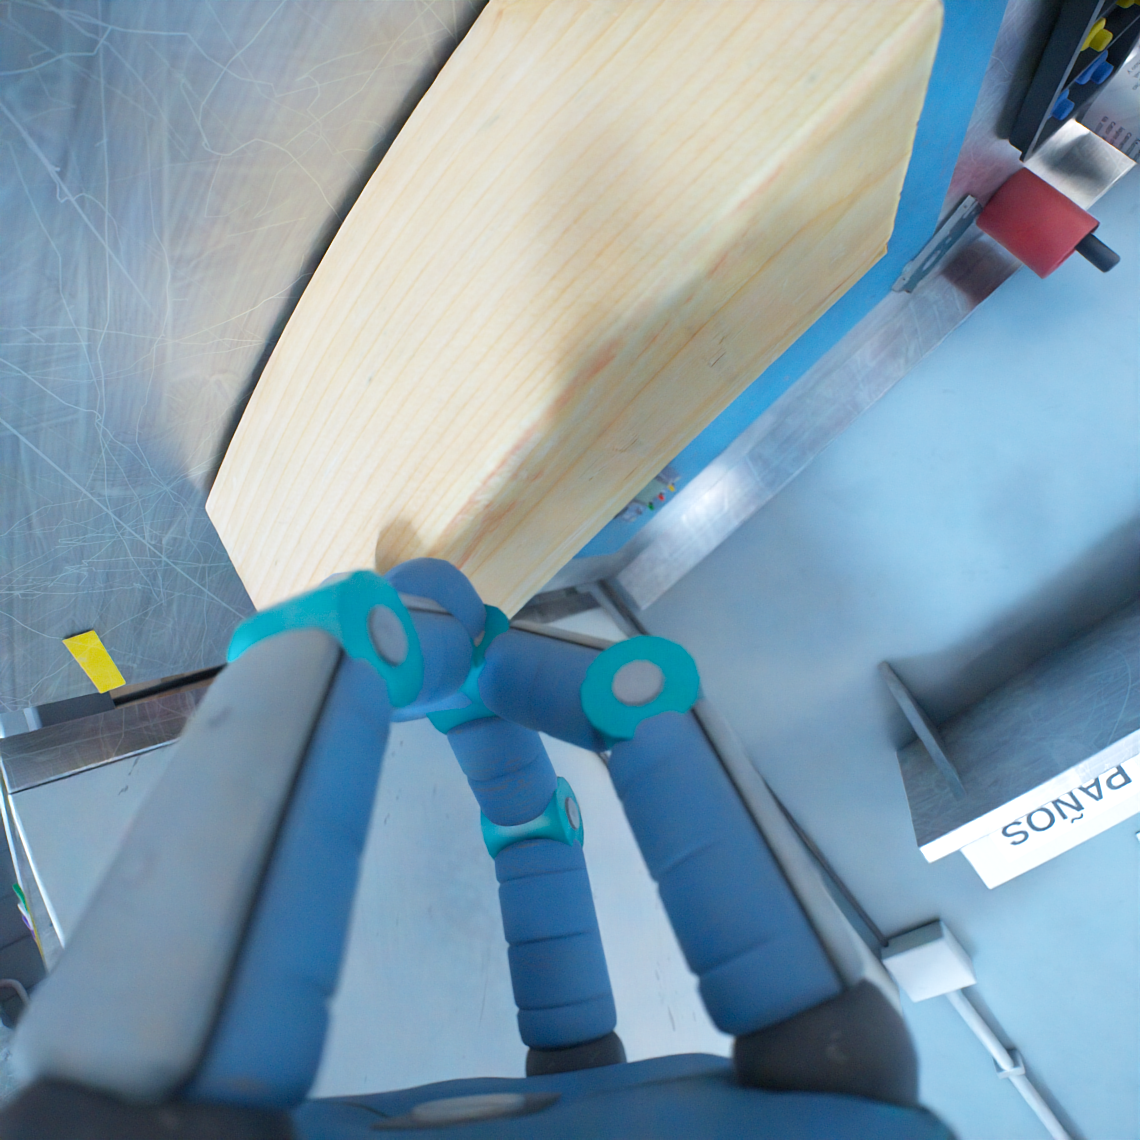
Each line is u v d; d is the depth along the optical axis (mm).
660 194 75
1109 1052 449
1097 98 288
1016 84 224
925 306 477
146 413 119
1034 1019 494
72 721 207
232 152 83
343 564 123
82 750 202
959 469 500
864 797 592
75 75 58
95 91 62
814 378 510
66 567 136
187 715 253
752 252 83
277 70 76
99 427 112
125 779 209
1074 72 218
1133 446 406
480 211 91
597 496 146
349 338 112
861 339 495
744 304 99
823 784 618
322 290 114
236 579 204
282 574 136
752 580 639
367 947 237
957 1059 545
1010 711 440
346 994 214
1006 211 355
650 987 334
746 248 81
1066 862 472
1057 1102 480
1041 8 174
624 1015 303
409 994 233
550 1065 60
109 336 96
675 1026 321
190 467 143
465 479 101
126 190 77
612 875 393
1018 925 502
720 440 482
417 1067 208
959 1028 543
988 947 521
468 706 79
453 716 80
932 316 475
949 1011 549
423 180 96
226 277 105
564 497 131
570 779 442
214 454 146
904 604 549
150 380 112
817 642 607
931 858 371
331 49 78
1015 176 340
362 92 88
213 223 93
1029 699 430
